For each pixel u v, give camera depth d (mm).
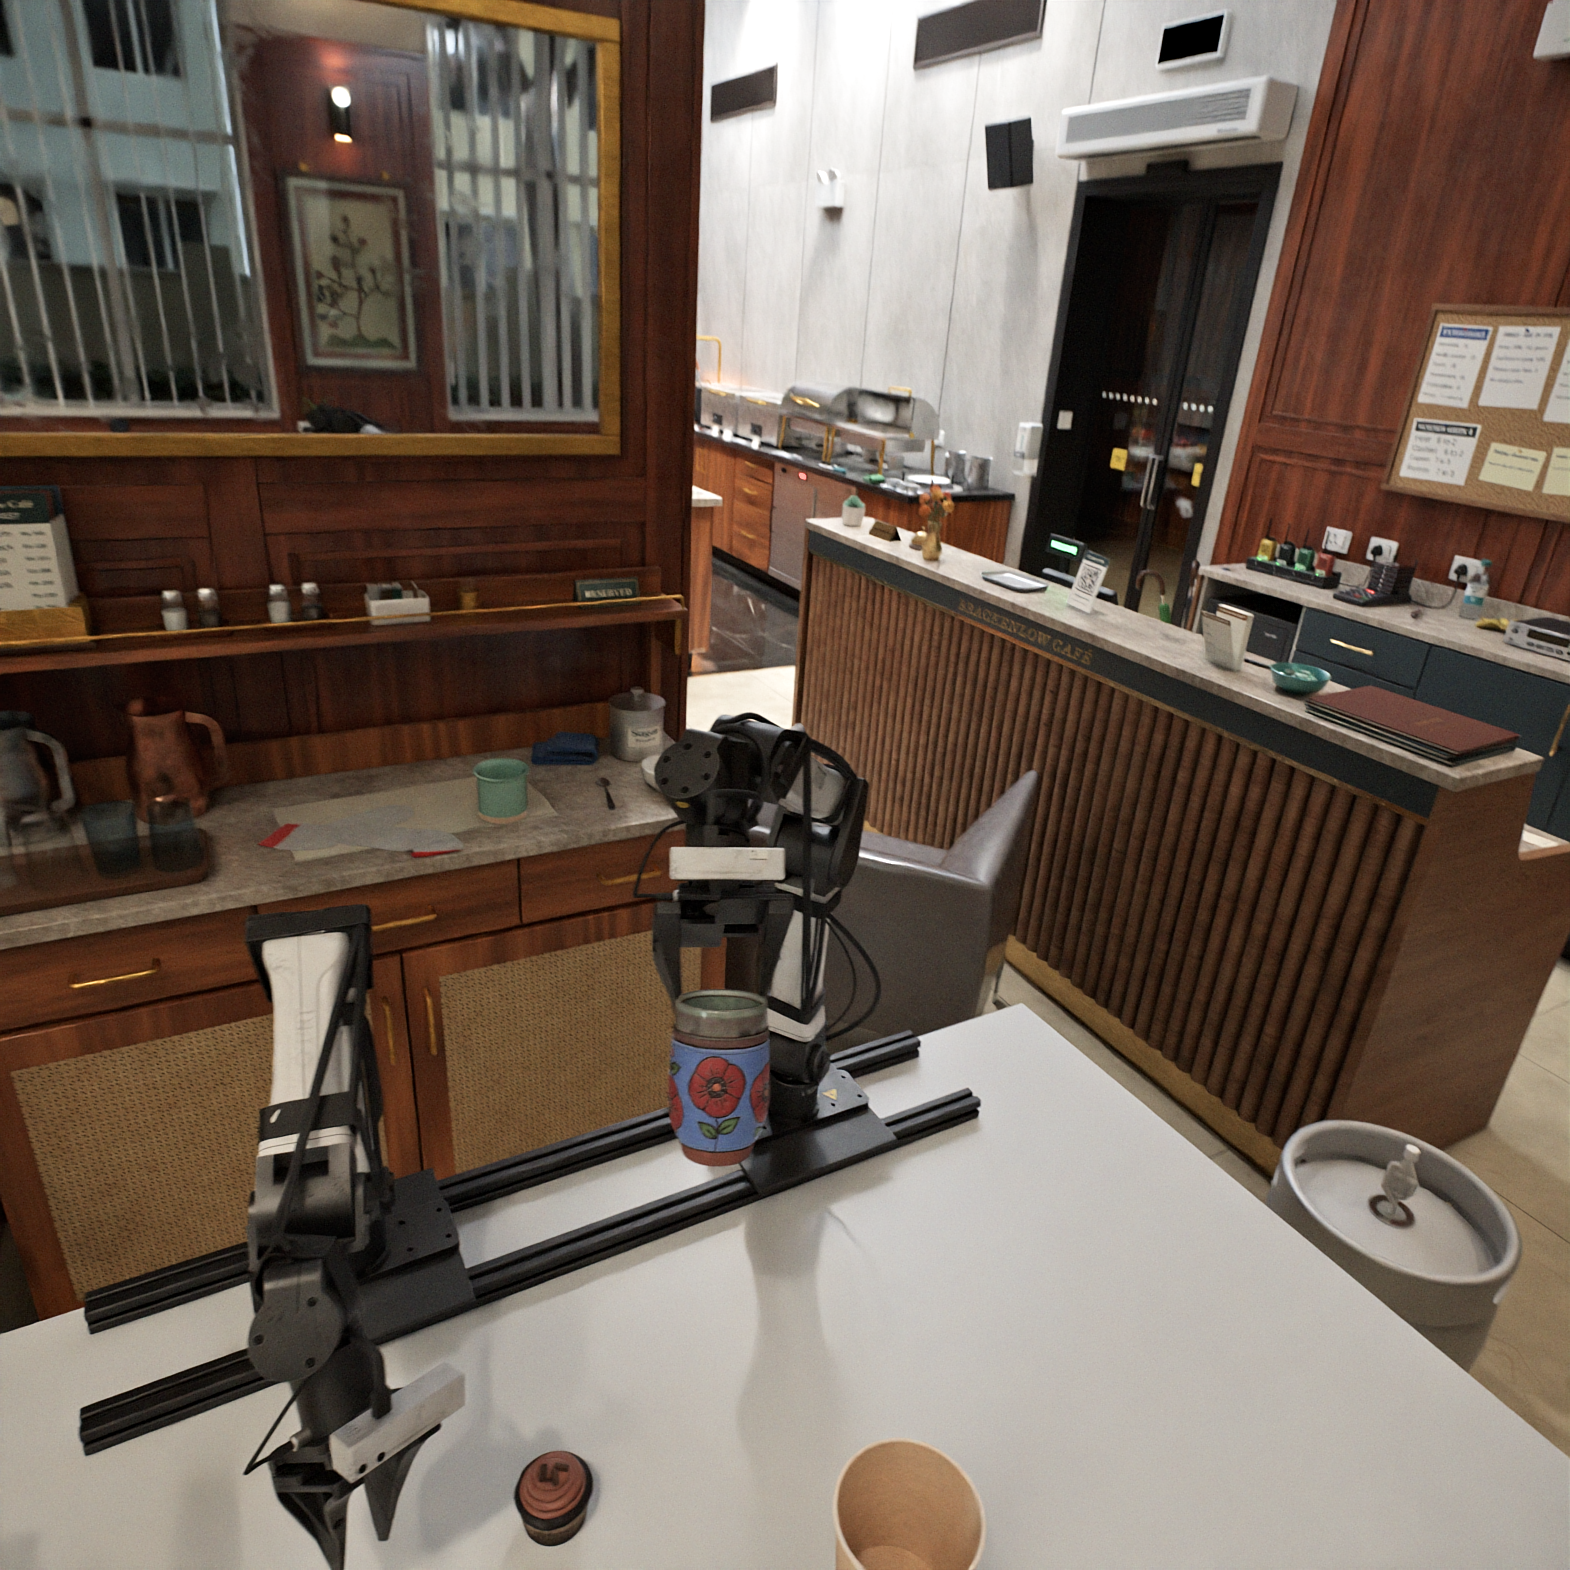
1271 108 4182
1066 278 5423
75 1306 1816
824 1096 1367
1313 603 3980
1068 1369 1082
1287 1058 2353
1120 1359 1096
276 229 1707
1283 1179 1965
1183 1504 964
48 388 1648
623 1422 1003
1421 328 3938
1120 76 4966
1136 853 2673
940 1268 1187
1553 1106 2761
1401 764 2013
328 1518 739
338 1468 699
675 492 2212
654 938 904
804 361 7822
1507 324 3664
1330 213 4182
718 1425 1006
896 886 2240
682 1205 1208
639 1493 944
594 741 2205
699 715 4989
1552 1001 3211
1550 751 3295
